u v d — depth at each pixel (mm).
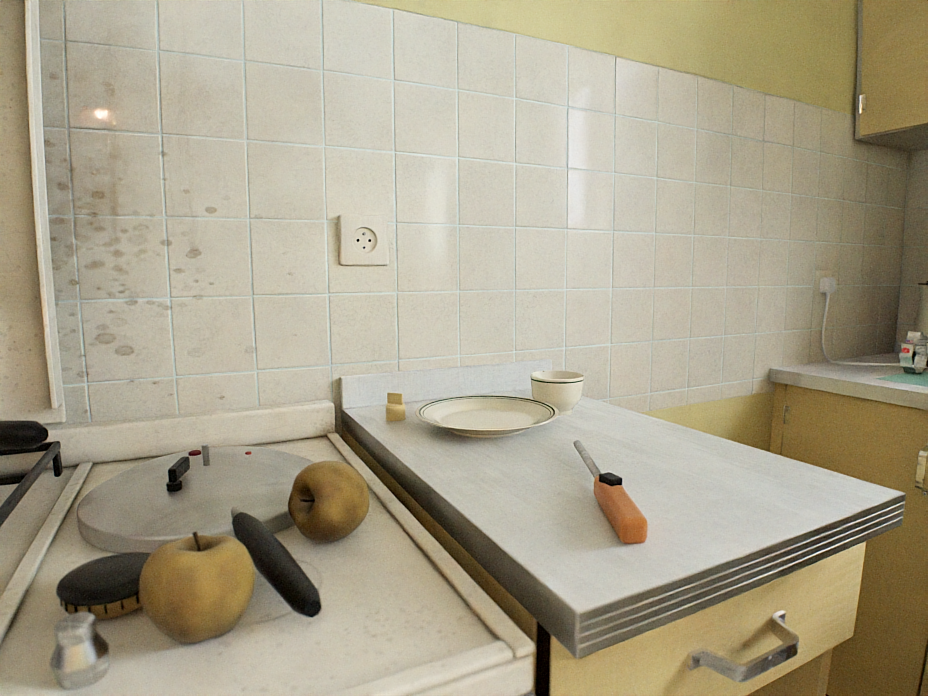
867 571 1158
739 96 1191
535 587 379
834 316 1433
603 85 1030
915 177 1510
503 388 989
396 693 303
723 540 425
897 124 1279
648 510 484
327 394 869
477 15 905
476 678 326
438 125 899
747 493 517
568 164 1015
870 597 1153
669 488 534
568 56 991
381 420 799
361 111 843
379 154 862
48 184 679
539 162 989
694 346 1210
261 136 785
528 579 387
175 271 756
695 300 1196
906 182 1529
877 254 1496
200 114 747
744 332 1278
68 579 377
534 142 980
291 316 832
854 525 467
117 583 373
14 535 493
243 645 350
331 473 477
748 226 1246
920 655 1061
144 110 717
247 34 760
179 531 468
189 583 329
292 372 842
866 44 1324
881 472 1126
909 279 1545
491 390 979
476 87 920
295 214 818
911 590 1077
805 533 434
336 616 383
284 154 801
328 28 807
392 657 340
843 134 1371
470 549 471
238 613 350
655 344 1158
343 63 822
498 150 950
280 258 816
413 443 688
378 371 901
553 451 653
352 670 328
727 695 464
